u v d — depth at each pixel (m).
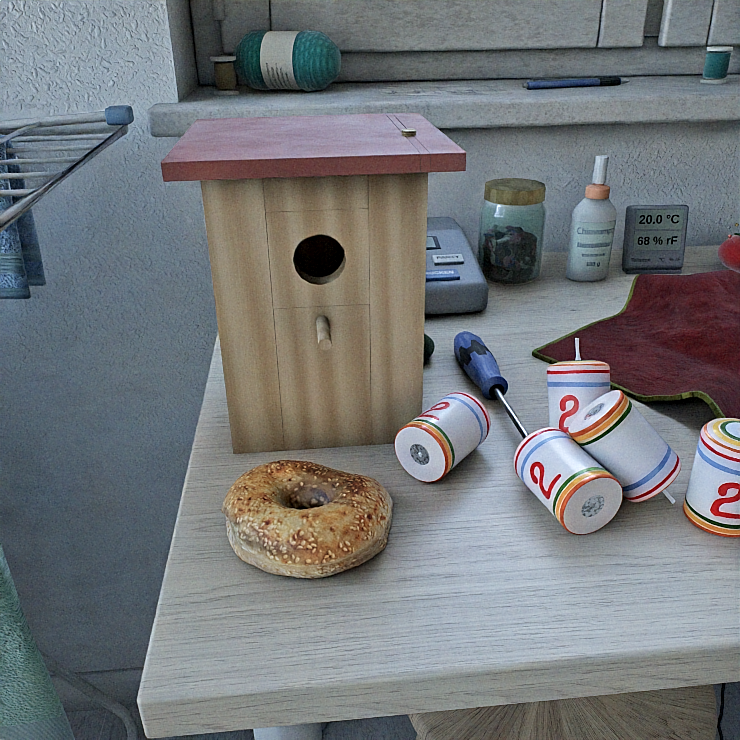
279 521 0.370
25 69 0.740
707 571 0.380
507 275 0.770
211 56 0.820
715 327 0.598
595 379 0.449
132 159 0.792
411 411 0.484
